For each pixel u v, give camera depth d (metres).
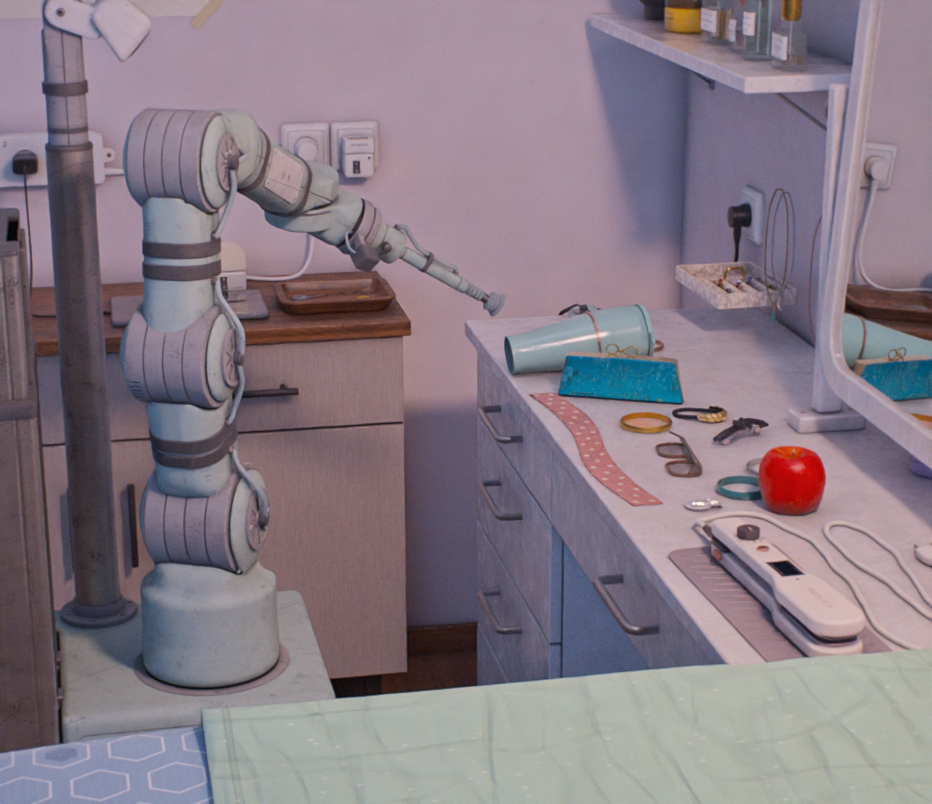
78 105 2.102
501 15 3.319
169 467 2.034
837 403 2.458
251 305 3.121
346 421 3.106
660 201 3.474
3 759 1.426
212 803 1.362
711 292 2.834
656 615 2.099
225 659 2.088
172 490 2.054
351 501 3.148
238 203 3.327
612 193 3.452
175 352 1.963
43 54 2.088
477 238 3.428
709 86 3.277
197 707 2.064
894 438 2.181
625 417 2.501
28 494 1.939
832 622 1.777
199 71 3.249
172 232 1.950
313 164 2.362
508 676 2.913
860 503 2.212
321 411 3.093
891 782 1.378
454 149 3.373
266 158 2.130
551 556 2.589
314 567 3.169
